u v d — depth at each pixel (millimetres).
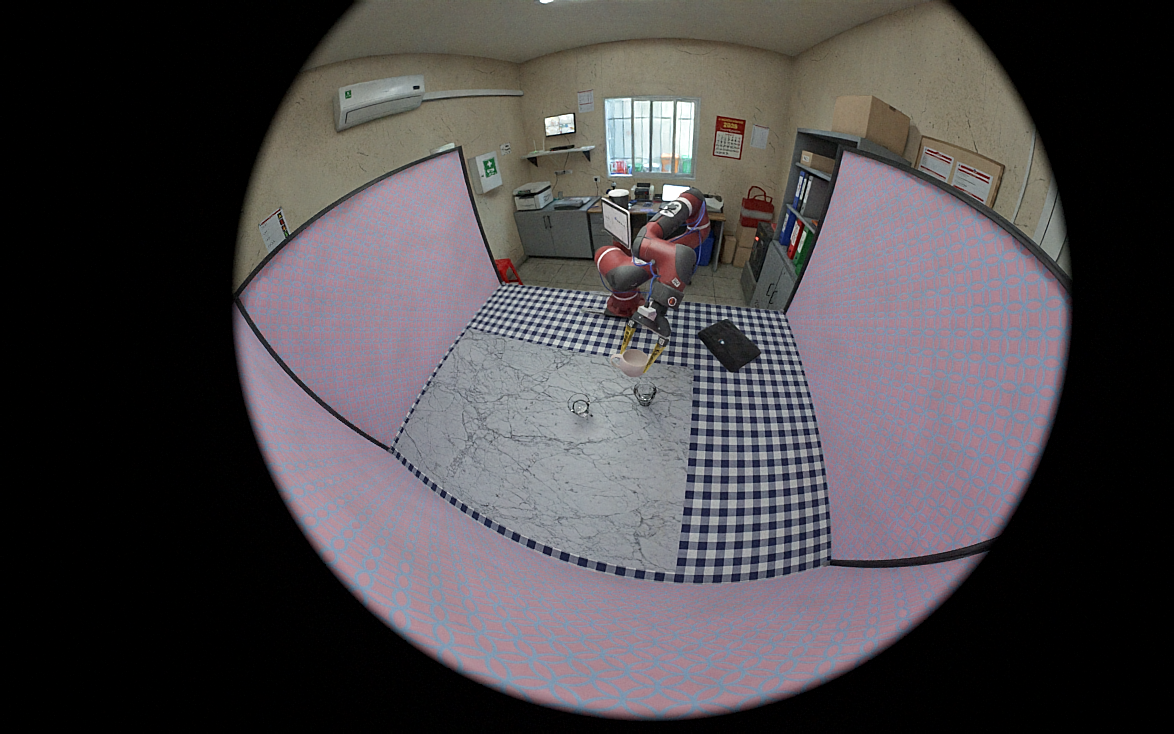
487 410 801
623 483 648
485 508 497
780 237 1810
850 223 699
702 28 1339
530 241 3015
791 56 1520
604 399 897
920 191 337
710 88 2022
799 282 1132
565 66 1936
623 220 904
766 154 2424
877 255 556
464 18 541
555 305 1321
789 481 610
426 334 868
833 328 797
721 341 1090
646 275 921
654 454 732
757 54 1618
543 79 2041
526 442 727
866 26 434
